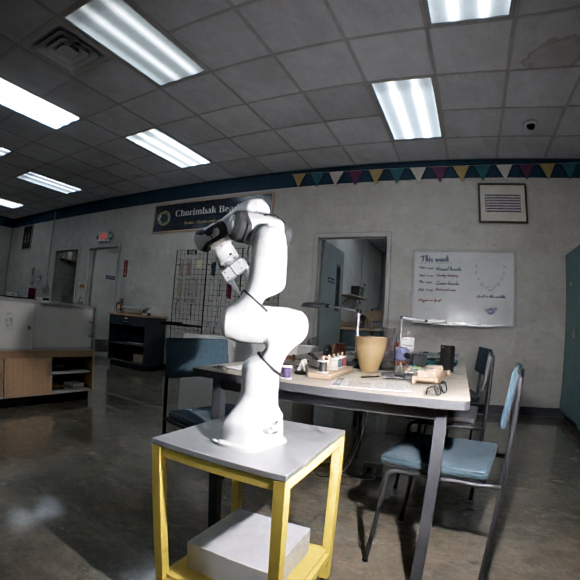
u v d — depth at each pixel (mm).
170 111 3800
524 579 1129
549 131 3379
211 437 1059
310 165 5171
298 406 2795
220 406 1472
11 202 7316
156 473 974
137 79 3165
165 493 984
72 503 1499
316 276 5125
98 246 7044
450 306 4348
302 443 1071
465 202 4385
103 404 3415
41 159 5001
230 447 972
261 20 2410
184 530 1458
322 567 1109
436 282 4444
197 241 1550
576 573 1151
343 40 2578
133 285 6515
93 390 3936
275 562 803
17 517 1283
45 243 7988
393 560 1308
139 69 3014
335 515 1195
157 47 2715
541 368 3833
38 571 1015
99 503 1557
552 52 2288
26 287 8211
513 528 1490
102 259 7429
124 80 3166
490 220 4227
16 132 4056
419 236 4592
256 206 1295
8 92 3174
